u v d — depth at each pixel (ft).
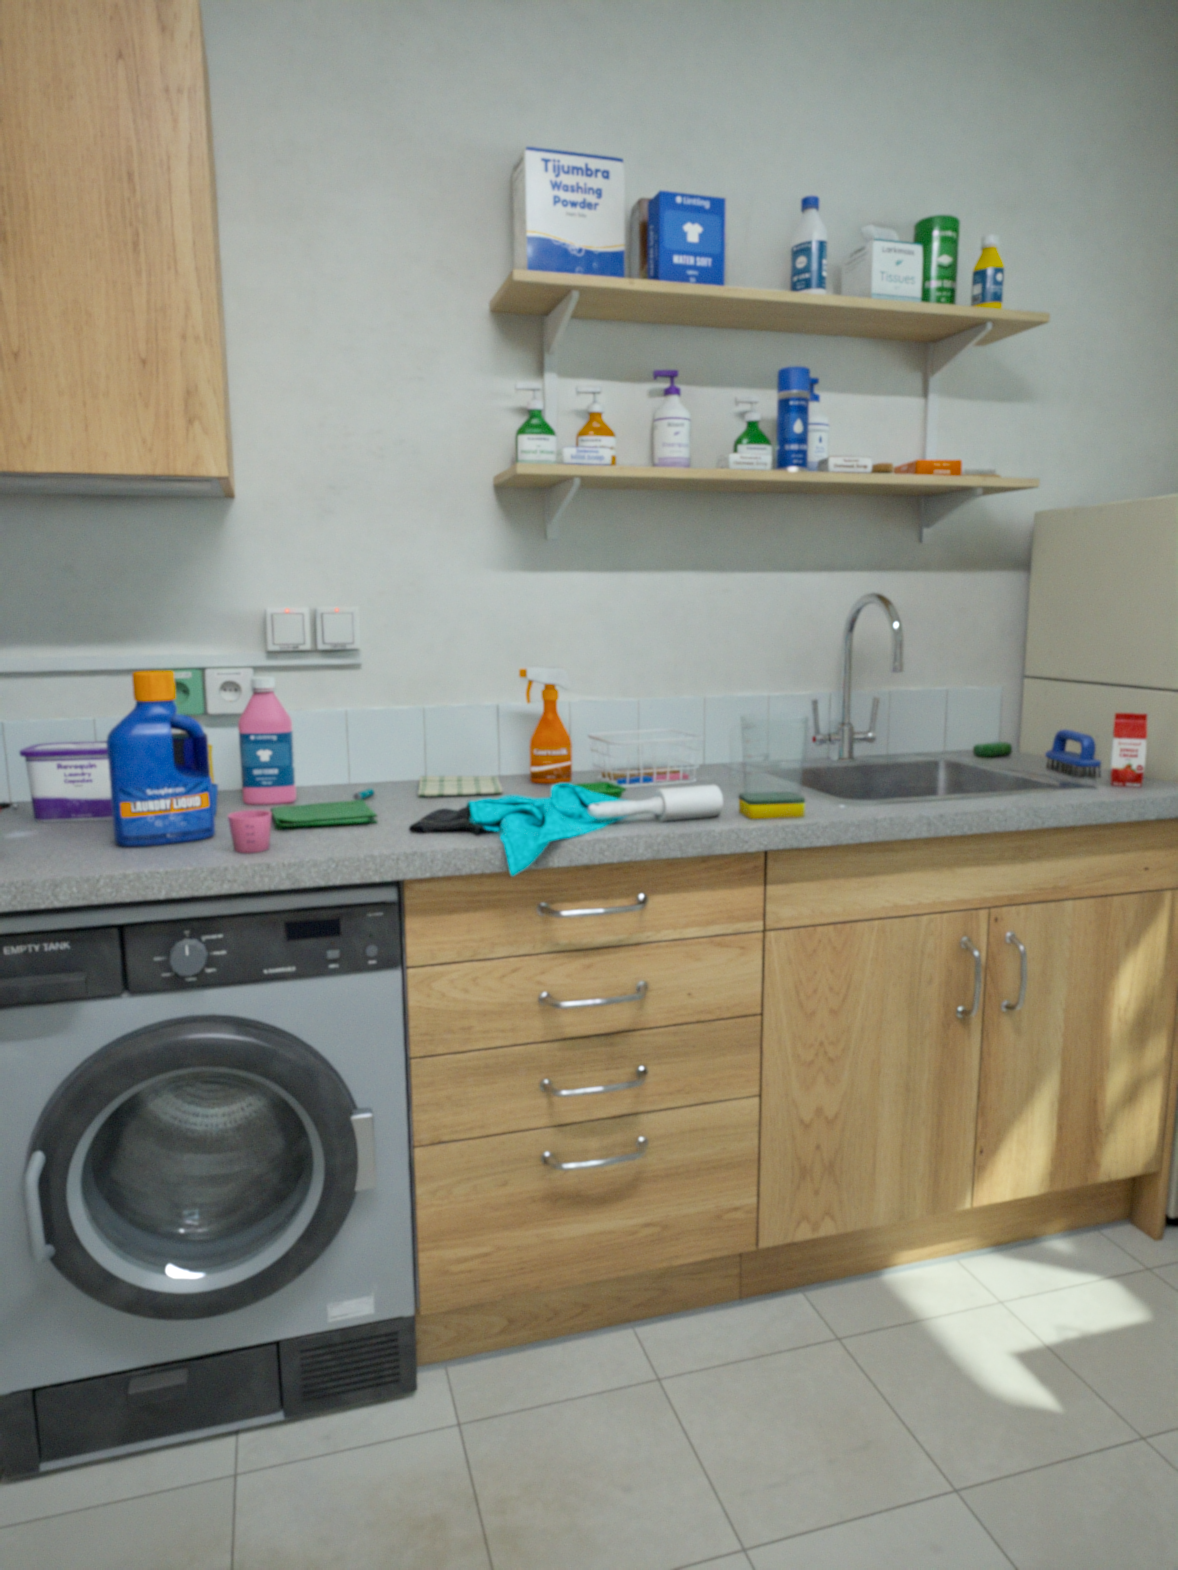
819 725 7.684
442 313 6.532
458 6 6.277
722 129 6.834
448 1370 5.752
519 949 5.278
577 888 5.313
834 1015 5.869
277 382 6.331
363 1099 5.182
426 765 6.916
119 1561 4.618
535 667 6.644
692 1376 5.693
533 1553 4.640
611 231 6.362
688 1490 4.963
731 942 5.611
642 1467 5.097
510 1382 5.660
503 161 6.489
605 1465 5.110
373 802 6.133
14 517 6.055
